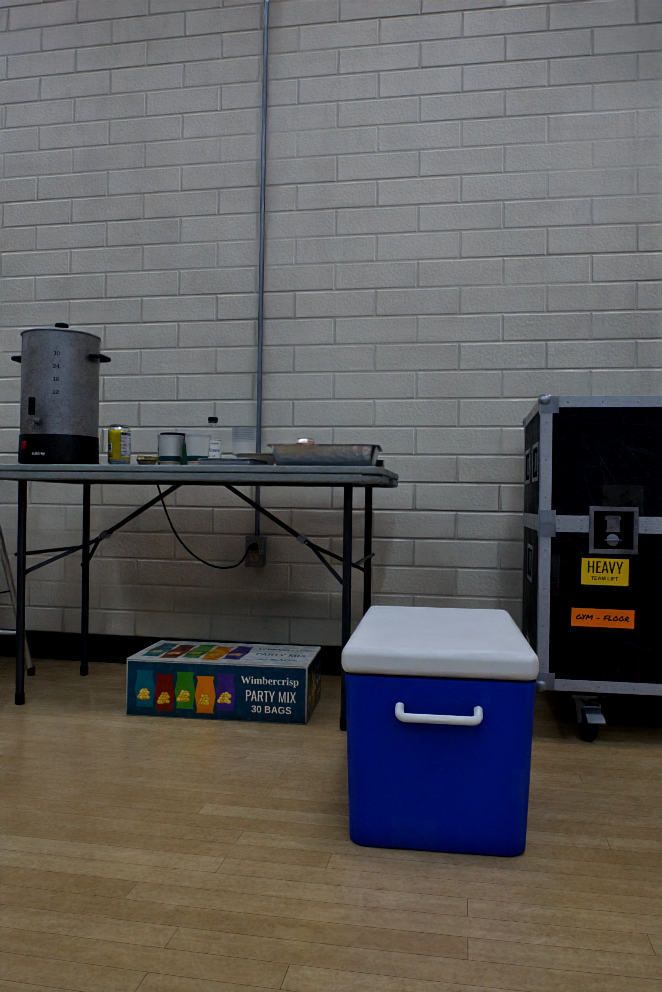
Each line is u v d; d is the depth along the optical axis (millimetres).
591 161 2667
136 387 2953
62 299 3010
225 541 2887
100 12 2992
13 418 3042
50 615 3008
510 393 2710
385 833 1394
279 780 1734
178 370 2924
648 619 1981
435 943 1093
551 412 2024
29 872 1281
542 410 2028
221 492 2891
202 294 2910
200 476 2139
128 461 2270
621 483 1995
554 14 2692
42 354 2228
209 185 2908
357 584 2799
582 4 2675
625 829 1490
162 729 2105
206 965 1032
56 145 3020
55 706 2316
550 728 2168
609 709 2377
